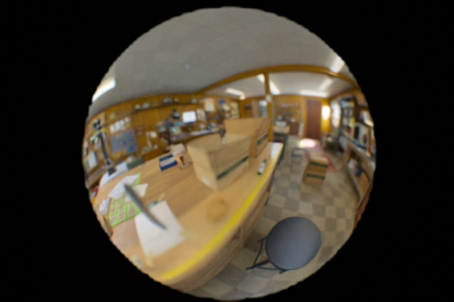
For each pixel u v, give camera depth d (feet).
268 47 2.426
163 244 0.404
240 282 0.844
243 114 18.612
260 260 1.545
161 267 0.185
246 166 1.408
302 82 6.002
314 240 0.624
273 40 1.782
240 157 1.238
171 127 7.755
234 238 1.509
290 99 12.068
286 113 13.479
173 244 0.432
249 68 5.105
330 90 4.929
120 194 0.801
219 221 0.685
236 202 0.879
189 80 6.022
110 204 0.513
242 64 4.534
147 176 1.419
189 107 10.046
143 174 1.492
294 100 11.715
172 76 4.481
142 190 1.019
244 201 0.878
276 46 2.186
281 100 13.095
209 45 2.373
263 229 2.658
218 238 0.532
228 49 2.859
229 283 0.827
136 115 5.514
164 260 0.265
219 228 0.619
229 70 5.400
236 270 1.318
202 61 3.715
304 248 0.598
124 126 4.723
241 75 5.961
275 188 4.613
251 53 3.196
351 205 1.334
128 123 5.006
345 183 2.816
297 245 0.709
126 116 4.658
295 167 6.075
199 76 5.724
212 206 0.706
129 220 0.484
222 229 0.609
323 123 9.839
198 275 0.637
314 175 3.883
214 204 0.731
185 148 2.870
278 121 14.800
